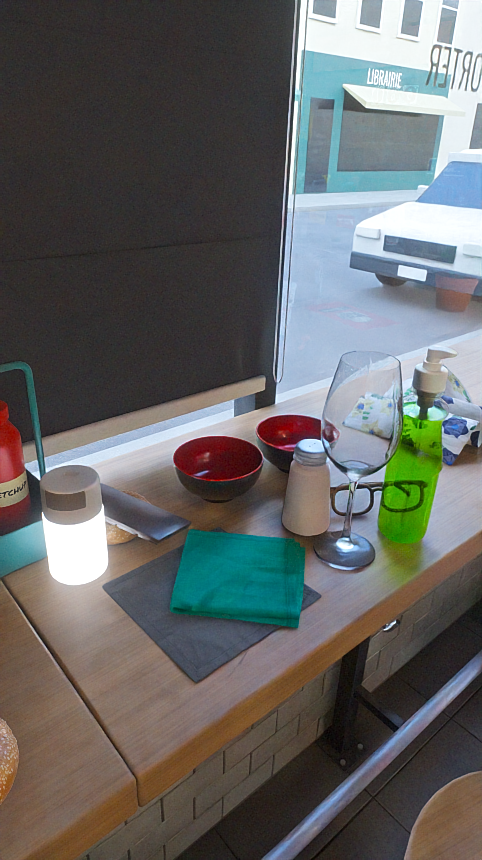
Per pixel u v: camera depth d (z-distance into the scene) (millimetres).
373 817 1308
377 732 1497
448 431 854
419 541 675
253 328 892
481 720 1538
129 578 601
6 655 509
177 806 1136
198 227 762
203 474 767
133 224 701
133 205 692
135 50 628
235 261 822
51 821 388
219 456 784
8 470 620
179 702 472
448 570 670
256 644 529
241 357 898
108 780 413
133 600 573
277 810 1315
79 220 656
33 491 695
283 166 843
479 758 1442
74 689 481
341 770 1404
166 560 629
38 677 490
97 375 743
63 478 563
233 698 477
